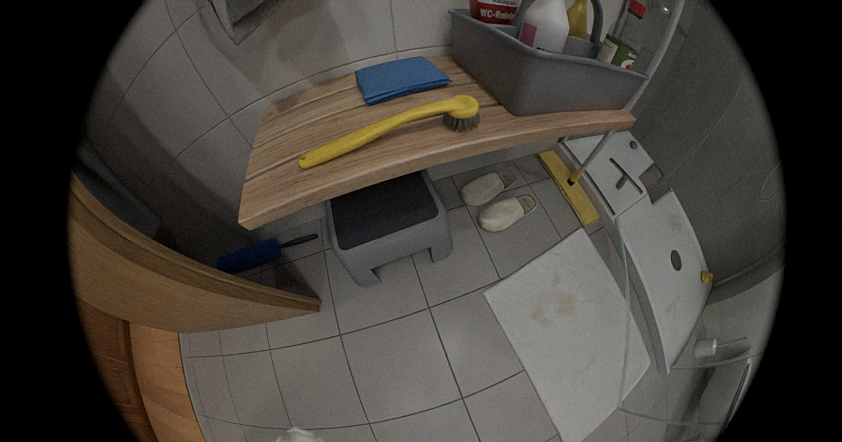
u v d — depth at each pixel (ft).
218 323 1.422
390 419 1.519
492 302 1.986
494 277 2.118
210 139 1.017
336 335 1.885
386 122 0.741
